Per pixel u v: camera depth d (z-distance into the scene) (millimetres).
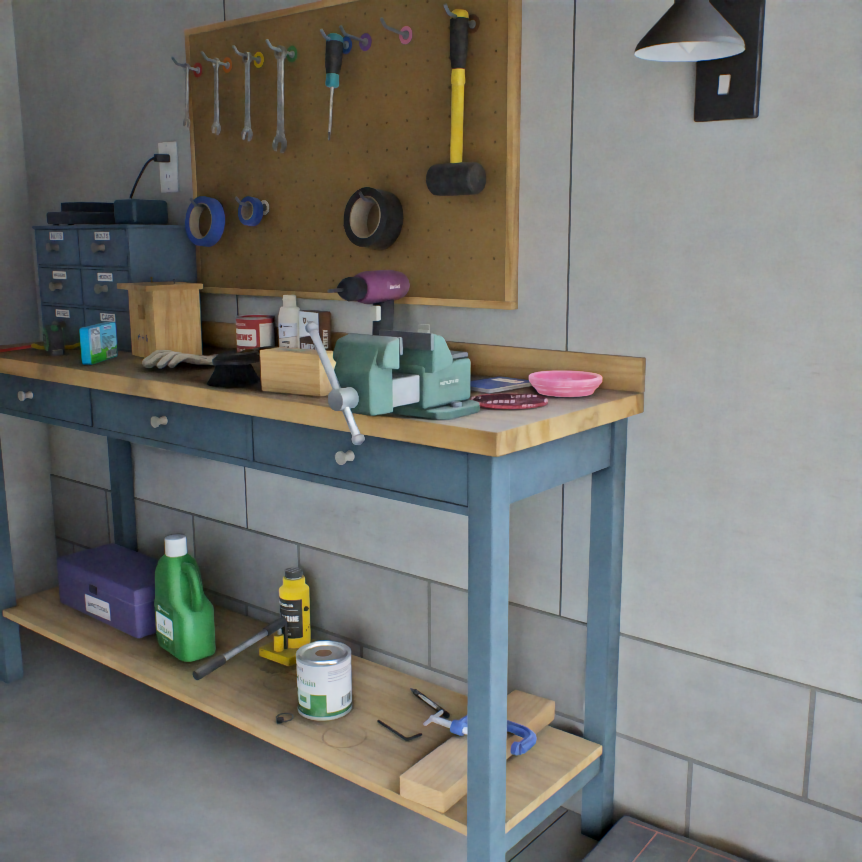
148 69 2373
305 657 1879
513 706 1841
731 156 1514
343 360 1352
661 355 1642
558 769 1695
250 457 1719
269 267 2180
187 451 1833
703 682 1684
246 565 2434
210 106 2217
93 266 2303
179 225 2282
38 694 2407
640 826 1725
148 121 2405
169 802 1948
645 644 1745
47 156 2711
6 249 2777
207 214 2284
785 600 1574
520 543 1892
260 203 2116
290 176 2092
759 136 1482
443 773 1613
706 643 1675
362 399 1331
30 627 2346
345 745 1776
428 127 1841
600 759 1785
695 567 1665
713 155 1531
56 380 2032
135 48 2391
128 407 1930
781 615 1582
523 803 1594
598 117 1644
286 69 2049
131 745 2166
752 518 1587
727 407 1583
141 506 2685
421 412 1435
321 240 2065
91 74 2521
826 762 1568
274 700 1948
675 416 1643
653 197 1605
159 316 2100
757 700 1626
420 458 1466
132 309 2168
